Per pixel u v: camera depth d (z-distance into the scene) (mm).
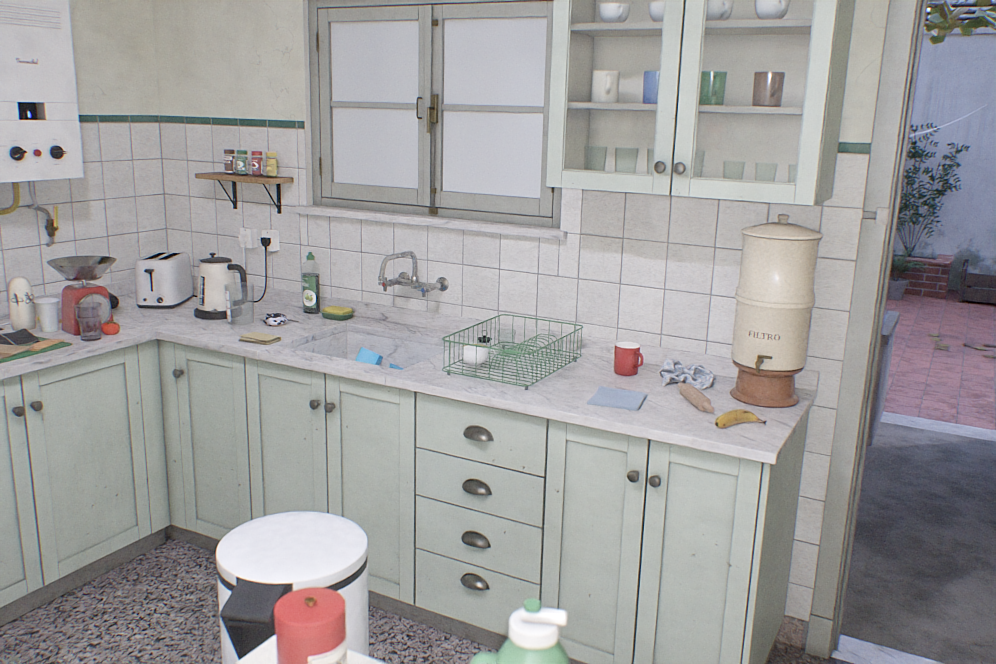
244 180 3452
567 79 2571
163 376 3256
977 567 3453
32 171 3072
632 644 2528
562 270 3032
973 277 8336
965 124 8728
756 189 2376
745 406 2530
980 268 8924
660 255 2854
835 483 2718
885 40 2406
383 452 2834
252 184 3621
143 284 3481
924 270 8626
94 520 3101
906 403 5418
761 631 2495
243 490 3173
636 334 2950
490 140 3118
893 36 2395
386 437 2816
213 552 3410
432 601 2854
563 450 2505
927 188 9004
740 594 2337
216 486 3250
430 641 2881
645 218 2853
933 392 5649
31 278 3381
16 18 2944
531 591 2659
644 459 2390
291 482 3061
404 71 3228
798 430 2580
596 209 2927
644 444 2381
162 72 3743
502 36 3016
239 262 3746
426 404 2703
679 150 2454
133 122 3687
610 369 2856
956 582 3336
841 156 2536
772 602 2608
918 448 4682
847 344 2617
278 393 3003
